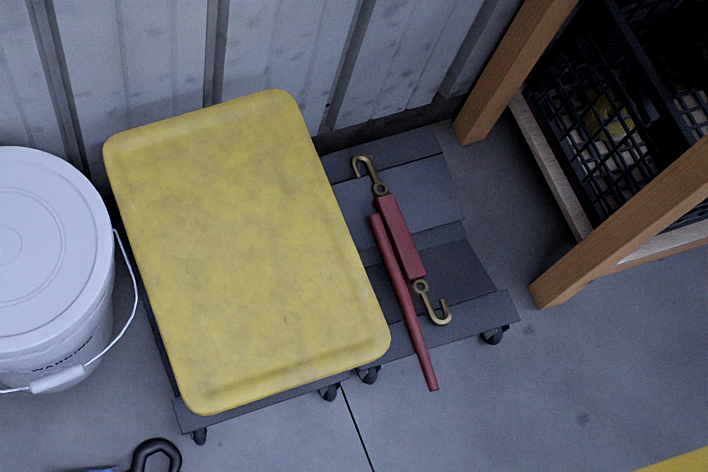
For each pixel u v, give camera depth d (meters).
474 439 1.426
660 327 1.492
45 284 1.116
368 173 1.482
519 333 1.486
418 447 1.421
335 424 1.433
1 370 1.251
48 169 1.170
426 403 1.445
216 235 1.143
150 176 1.164
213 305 1.117
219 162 1.173
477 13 1.326
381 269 1.463
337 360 1.096
